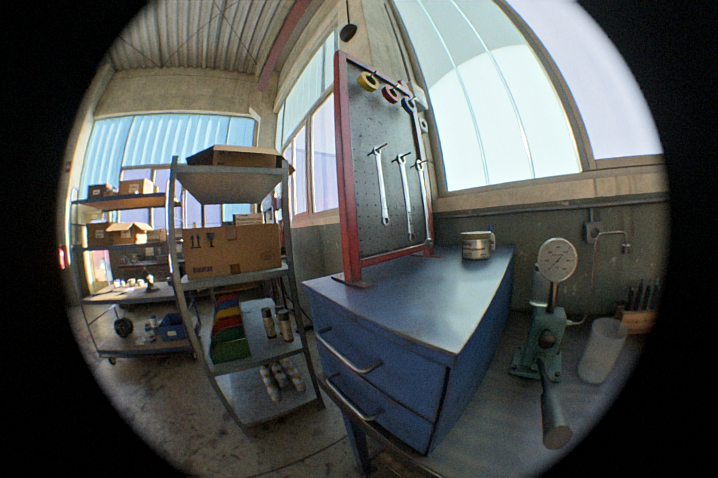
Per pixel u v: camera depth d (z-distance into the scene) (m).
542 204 0.508
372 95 0.456
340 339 0.300
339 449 0.535
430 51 0.861
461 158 0.861
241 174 0.750
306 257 2.300
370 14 0.752
